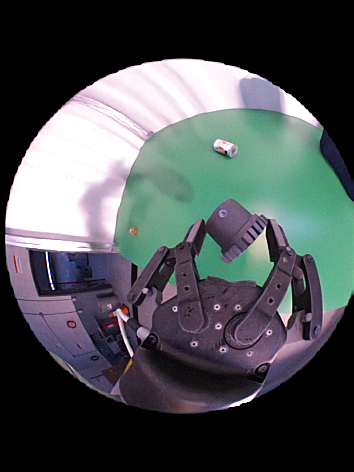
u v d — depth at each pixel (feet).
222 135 0.706
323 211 0.228
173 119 1.076
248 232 0.257
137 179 1.377
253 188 0.588
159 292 0.232
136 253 1.185
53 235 0.634
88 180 0.990
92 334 3.722
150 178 1.191
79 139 0.481
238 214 0.301
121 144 1.191
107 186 1.328
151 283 0.235
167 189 1.005
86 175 0.926
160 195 1.049
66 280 10.104
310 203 0.316
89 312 4.359
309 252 0.326
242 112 0.511
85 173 0.895
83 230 1.097
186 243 0.282
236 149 0.590
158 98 0.523
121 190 1.589
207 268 0.734
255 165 0.565
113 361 3.749
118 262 6.050
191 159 0.885
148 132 1.437
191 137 0.917
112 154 1.174
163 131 1.286
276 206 0.497
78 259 12.204
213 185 0.755
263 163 0.524
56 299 2.106
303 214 0.367
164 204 1.004
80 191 0.918
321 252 0.245
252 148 0.558
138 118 0.955
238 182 0.649
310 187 0.292
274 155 0.452
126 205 1.444
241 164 0.629
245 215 0.297
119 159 1.340
